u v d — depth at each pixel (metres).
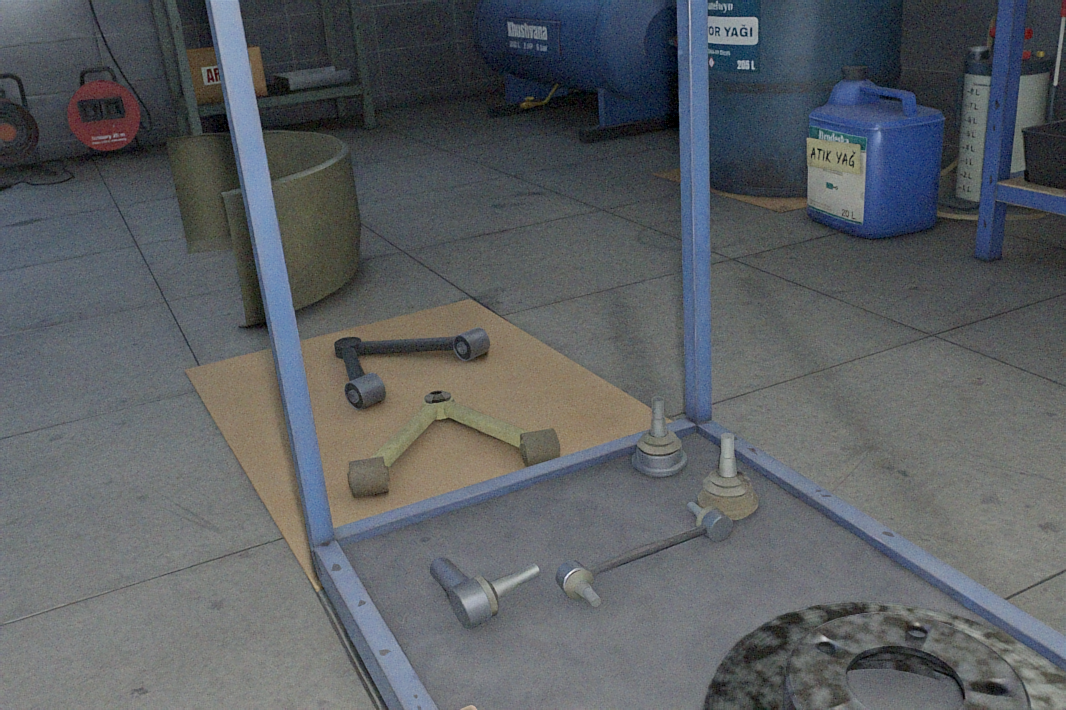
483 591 0.927
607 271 2.325
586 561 1.026
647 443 1.169
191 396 1.840
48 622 1.228
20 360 2.084
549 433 1.471
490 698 0.851
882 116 2.310
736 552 1.020
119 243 2.920
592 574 0.980
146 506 1.475
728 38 2.743
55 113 4.305
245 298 2.085
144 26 4.354
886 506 1.322
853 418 1.558
